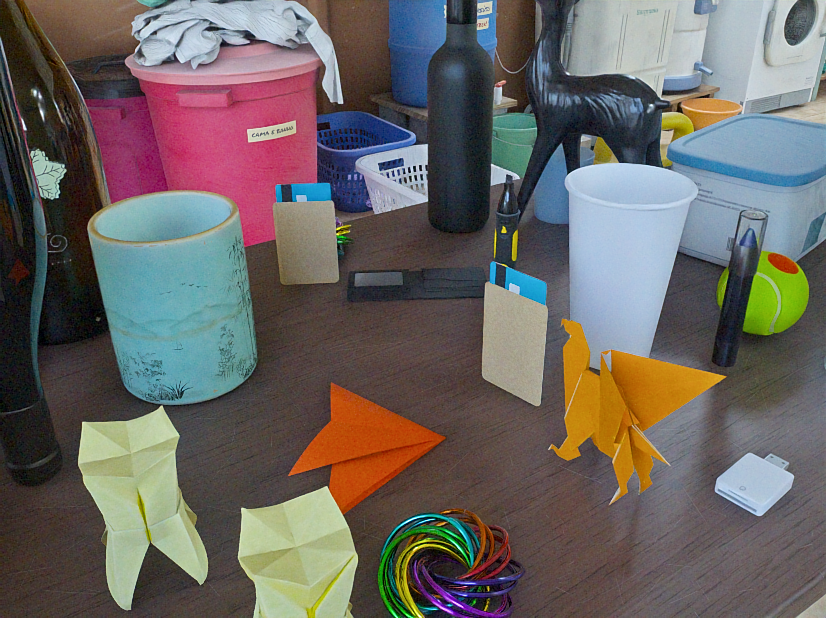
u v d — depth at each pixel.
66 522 0.440
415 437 0.500
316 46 2.079
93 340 0.622
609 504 0.446
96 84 2.374
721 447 0.492
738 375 0.564
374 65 3.421
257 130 2.058
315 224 0.679
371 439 0.496
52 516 0.445
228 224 0.508
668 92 4.006
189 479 0.471
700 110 3.823
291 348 0.607
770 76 4.085
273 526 0.322
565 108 0.676
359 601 0.388
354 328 0.633
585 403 0.461
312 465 0.478
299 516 0.328
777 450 0.488
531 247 0.773
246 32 2.073
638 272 0.523
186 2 1.997
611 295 0.536
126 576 0.376
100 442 0.373
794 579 0.397
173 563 0.412
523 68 3.899
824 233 0.764
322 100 3.319
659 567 0.405
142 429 0.382
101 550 0.421
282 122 2.091
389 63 3.459
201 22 1.957
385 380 0.565
